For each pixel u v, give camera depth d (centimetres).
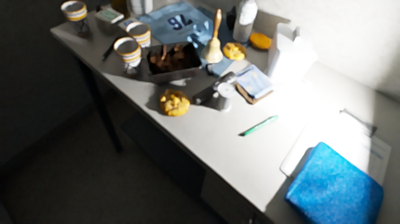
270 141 55.8
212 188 61.5
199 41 80.1
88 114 159.6
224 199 60.0
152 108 58.9
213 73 68.4
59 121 141.5
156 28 80.6
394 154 56.8
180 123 56.7
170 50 70.2
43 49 111.3
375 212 43.4
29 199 122.7
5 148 120.1
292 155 53.3
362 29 65.4
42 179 130.0
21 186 126.5
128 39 62.8
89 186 130.0
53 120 137.3
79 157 140.6
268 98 65.2
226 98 56.2
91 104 157.3
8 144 120.4
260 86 66.8
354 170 48.3
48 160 137.5
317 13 71.1
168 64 67.6
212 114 59.5
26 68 109.0
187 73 64.7
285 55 62.9
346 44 70.5
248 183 48.3
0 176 125.4
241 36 79.9
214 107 61.1
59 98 133.1
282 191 47.9
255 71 71.0
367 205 44.0
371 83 71.9
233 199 55.8
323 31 72.9
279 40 65.3
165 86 64.4
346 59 72.9
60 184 129.2
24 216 117.3
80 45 72.6
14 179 128.6
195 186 117.6
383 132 61.1
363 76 72.3
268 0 79.4
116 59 69.9
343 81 73.5
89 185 130.4
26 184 127.5
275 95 66.3
